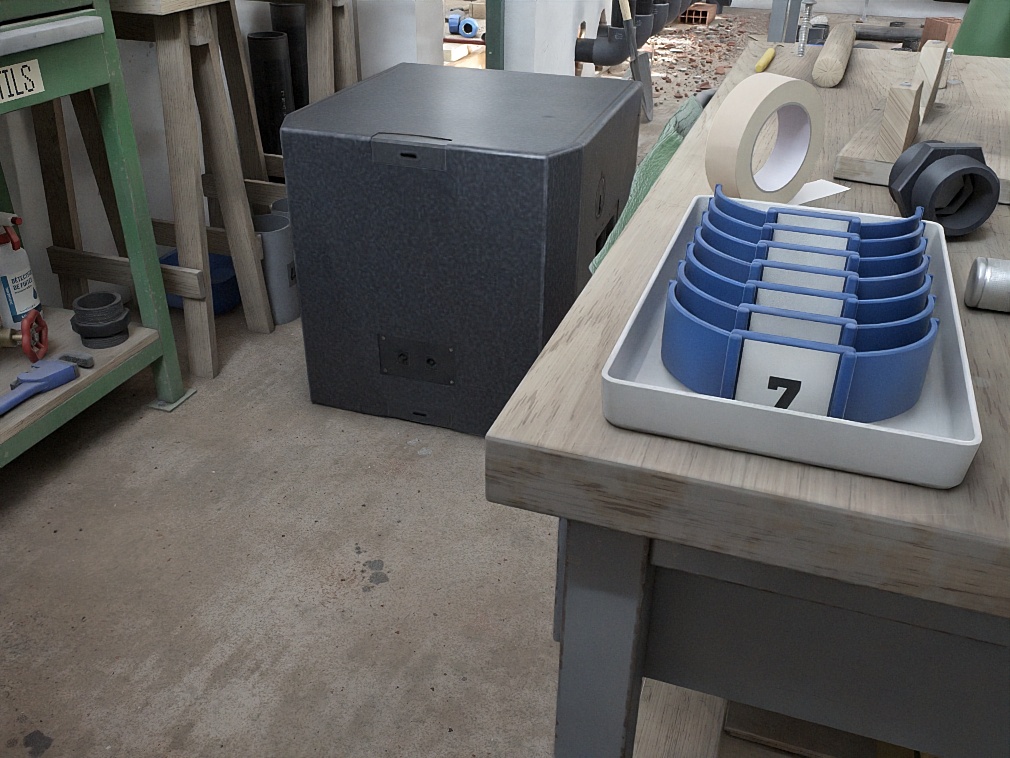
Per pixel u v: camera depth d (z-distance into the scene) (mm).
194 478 1690
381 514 1604
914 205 575
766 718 613
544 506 388
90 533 1552
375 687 1273
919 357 375
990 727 458
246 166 2632
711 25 6235
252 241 2057
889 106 644
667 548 414
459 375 1761
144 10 1625
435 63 2804
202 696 1256
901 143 651
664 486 362
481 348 1715
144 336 1791
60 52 1446
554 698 1259
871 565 348
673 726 979
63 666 1299
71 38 1419
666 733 971
